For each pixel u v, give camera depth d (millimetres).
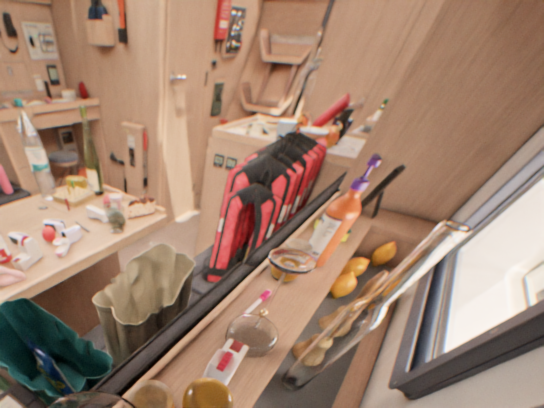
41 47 1872
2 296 698
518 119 576
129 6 1516
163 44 1544
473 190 681
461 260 525
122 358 799
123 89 1860
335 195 839
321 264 584
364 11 1640
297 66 1978
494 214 490
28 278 780
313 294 530
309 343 515
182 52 1670
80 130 2330
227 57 1995
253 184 1018
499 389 243
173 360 410
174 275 834
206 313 478
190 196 2646
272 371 403
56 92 2100
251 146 1177
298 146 1003
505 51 535
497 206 485
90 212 1020
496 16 518
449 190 707
